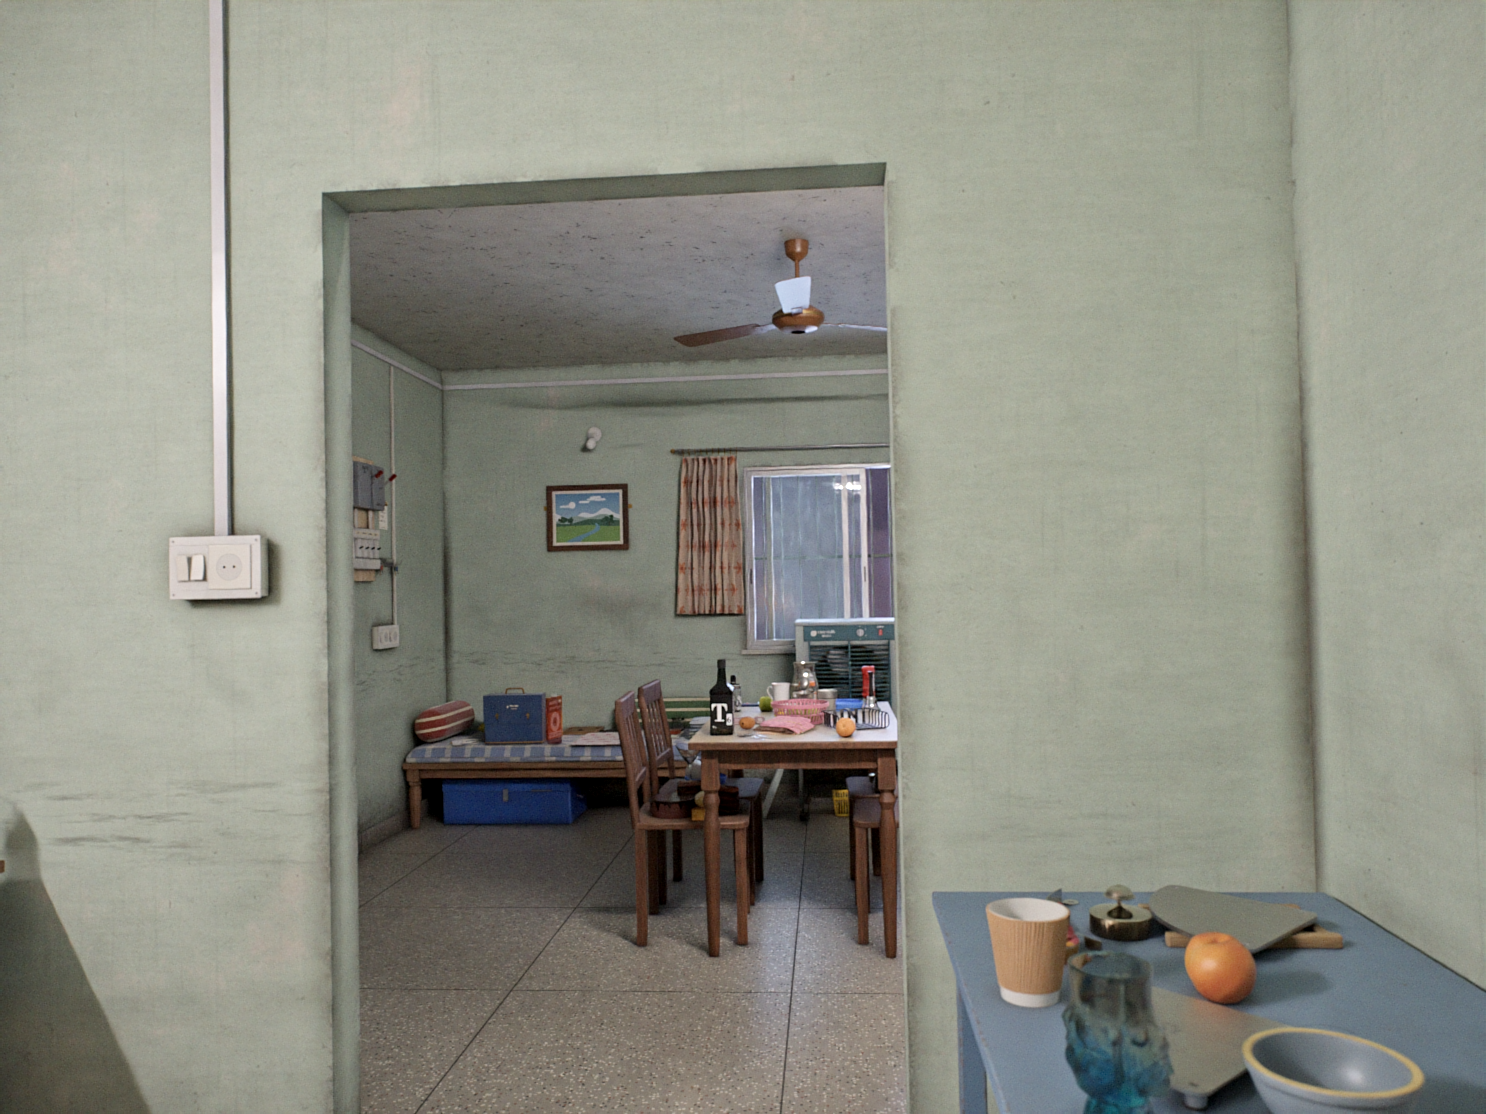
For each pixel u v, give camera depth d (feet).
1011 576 6.415
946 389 6.467
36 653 6.914
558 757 19.197
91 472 6.906
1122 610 6.356
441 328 18.504
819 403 21.364
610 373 21.730
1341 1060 3.555
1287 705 6.267
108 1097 6.811
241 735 6.789
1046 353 6.423
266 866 6.758
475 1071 9.559
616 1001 11.113
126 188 6.930
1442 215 4.813
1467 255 4.636
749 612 21.552
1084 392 6.399
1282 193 6.330
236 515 6.823
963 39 6.503
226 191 6.860
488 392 21.931
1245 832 6.272
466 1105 8.929
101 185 6.945
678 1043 10.055
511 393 21.891
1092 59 6.438
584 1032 10.351
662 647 21.525
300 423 6.799
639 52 6.668
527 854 17.402
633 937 13.143
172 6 6.932
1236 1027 4.028
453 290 16.198
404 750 19.674
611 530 21.634
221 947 6.770
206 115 6.893
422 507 20.828
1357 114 5.546
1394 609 5.300
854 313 18.091
